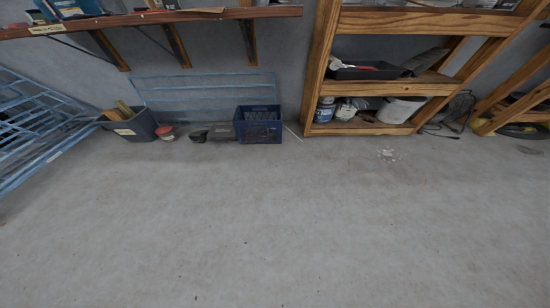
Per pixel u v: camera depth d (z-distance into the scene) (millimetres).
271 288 533
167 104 1272
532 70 873
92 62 968
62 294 506
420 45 888
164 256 615
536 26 771
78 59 948
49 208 780
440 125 1300
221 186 883
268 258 607
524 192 780
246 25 787
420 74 899
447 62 893
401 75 870
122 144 1205
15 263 574
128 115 1072
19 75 974
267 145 1153
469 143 1109
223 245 647
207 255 618
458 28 595
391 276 546
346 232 675
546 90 823
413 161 990
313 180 900
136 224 719
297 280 549
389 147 1101
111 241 658
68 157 1099
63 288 520
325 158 1035
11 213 752
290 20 798
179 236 677
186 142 1205
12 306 466
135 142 1213
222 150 1122
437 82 805
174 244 651
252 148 1131
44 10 563
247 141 1154
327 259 599
